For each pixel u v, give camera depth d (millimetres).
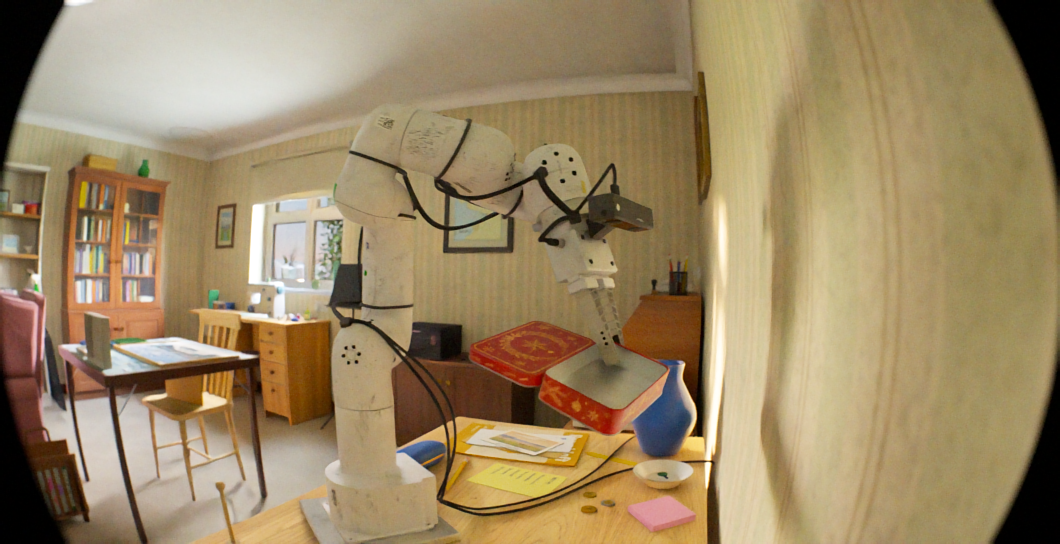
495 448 961
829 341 213
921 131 104
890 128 128
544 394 464
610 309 568
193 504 1659
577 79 2959
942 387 92
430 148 565
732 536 460
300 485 2160
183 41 1943
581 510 679
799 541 206
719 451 787
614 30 2280
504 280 3163
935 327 100
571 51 2567
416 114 572
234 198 4102
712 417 1065
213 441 2519
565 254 544
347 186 560
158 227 3466
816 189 240
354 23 2147
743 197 604
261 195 3931
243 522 522
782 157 332
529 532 609
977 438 68
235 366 1831
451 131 565
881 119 135
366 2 1953
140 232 3262
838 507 160
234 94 2861
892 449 119
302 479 2241
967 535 60
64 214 2592
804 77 238
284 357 3135
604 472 839
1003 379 62
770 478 320
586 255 537
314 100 3203
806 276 269
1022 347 55
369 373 562
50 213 2434
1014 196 59
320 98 3176
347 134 3626
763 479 348
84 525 1095
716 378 1046
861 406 157
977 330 76
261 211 4090
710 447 1022
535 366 493
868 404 149
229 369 1795
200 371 1635
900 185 125
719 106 906
